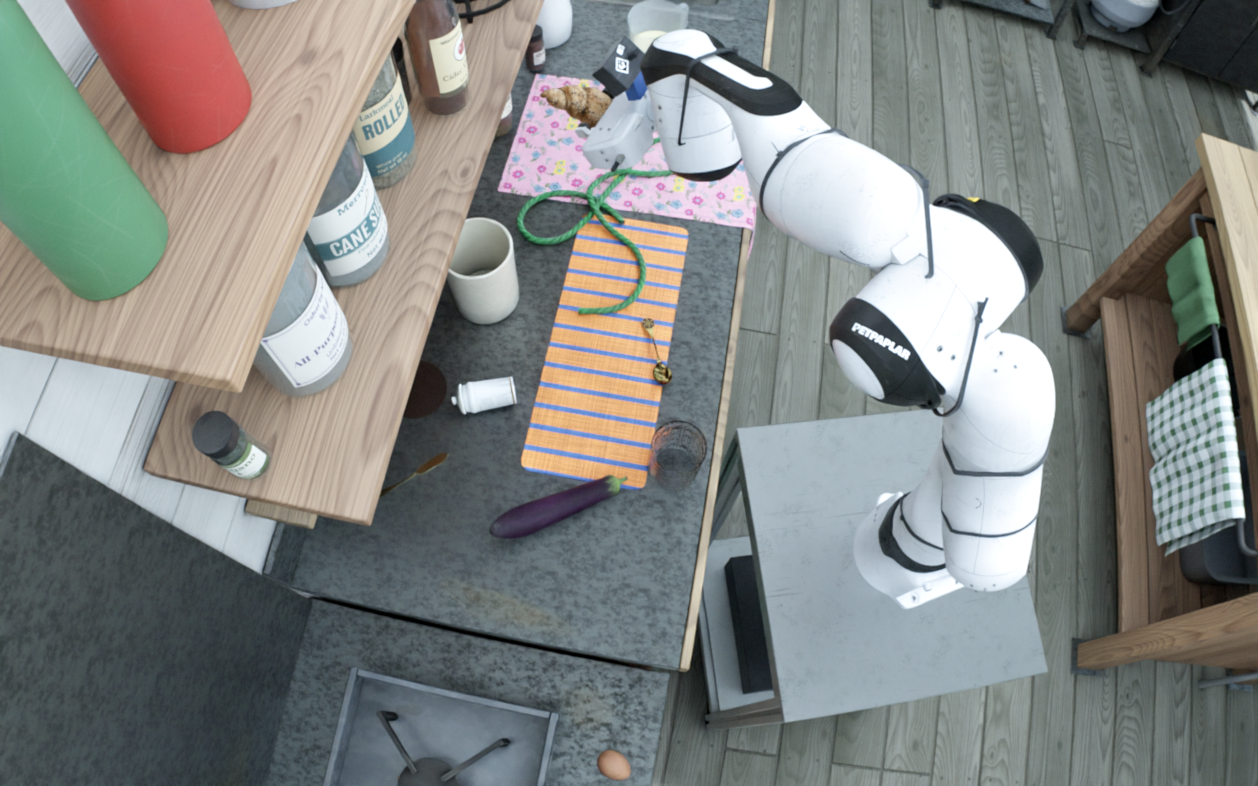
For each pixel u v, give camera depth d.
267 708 1.155
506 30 1.018
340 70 0.560
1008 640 1.155
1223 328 2.037
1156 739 1.913
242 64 0.566
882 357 0.641
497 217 1.450
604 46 1.633
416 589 1.187
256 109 0.546
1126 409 2.067
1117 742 1.915
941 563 1.056
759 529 1.224
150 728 0.825
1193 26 2.633
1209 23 2.591
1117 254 2.545
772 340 2.379
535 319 1.367
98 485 0.692
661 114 0.892
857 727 1.950
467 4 1.010
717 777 1.904
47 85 0.350
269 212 0.508
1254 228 1.552
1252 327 1.444
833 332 0.683
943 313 0.632
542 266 1.409
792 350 2.367
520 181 1.482
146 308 0.479
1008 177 2.660
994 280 0.634
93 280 0.457
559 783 1.190
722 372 1.333
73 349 0.468
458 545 1.215
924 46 2.918
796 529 1.225
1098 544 2.138
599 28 1.656
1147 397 2.083
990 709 1.962
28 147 0.355
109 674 0.738
